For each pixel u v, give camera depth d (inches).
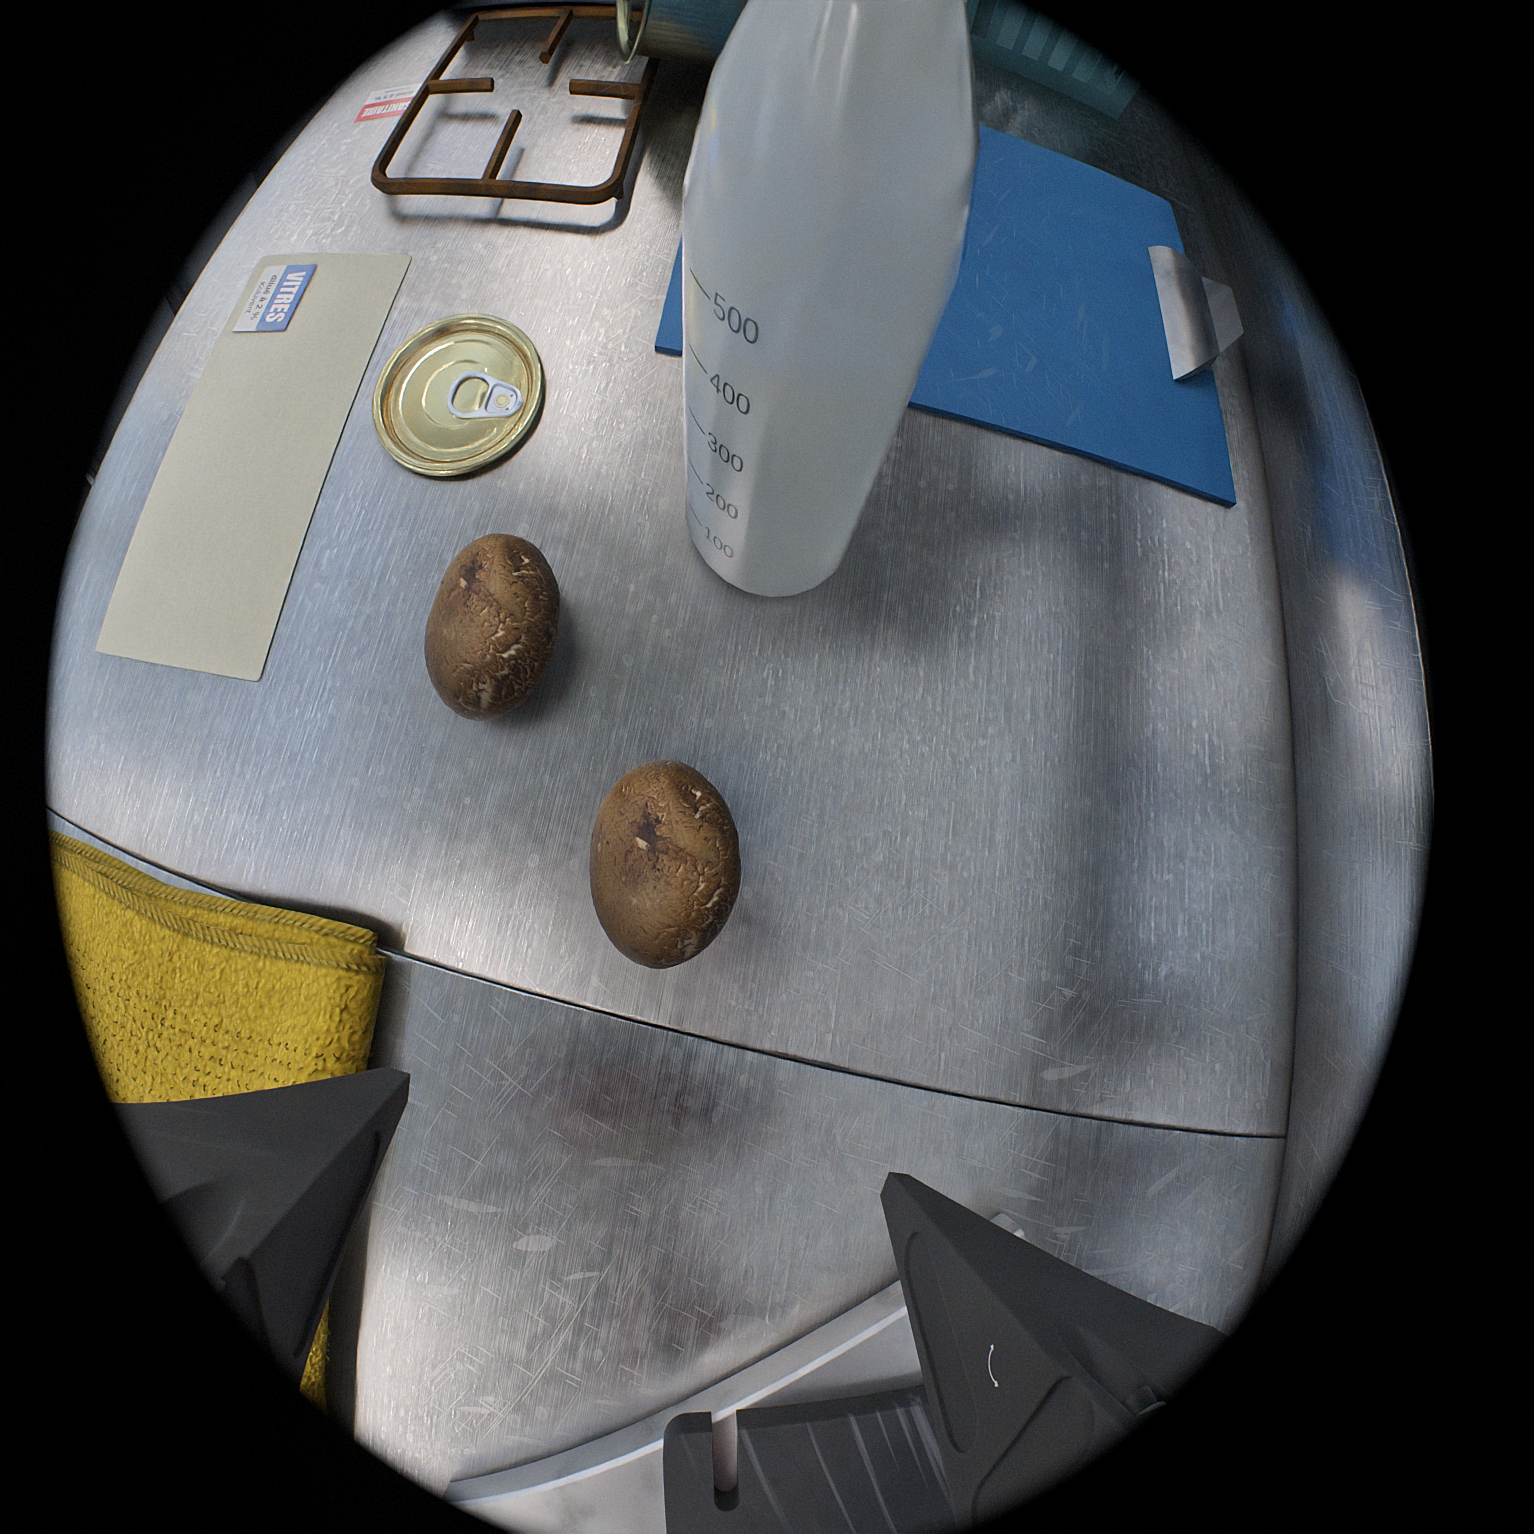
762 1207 8.18
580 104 12.92
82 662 8.99
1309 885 9.64
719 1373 7.62
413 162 12.14
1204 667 10.75
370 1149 3.21
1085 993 9.21
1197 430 11.98
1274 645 11.05
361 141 12.30
